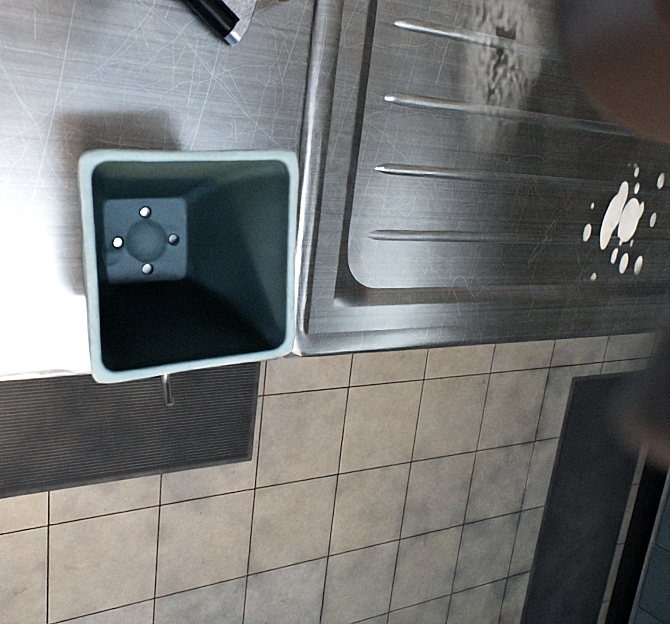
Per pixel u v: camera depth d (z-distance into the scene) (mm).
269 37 270
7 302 251
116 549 1321
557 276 398
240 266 237
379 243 332
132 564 1347
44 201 247
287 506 1494
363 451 1556
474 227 358
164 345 208
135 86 251
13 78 232
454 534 1785
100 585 1326
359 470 1567
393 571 1713
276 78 276
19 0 226
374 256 332
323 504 1542
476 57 328
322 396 1457
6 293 250
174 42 253
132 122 254
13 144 237
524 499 1884
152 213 263
